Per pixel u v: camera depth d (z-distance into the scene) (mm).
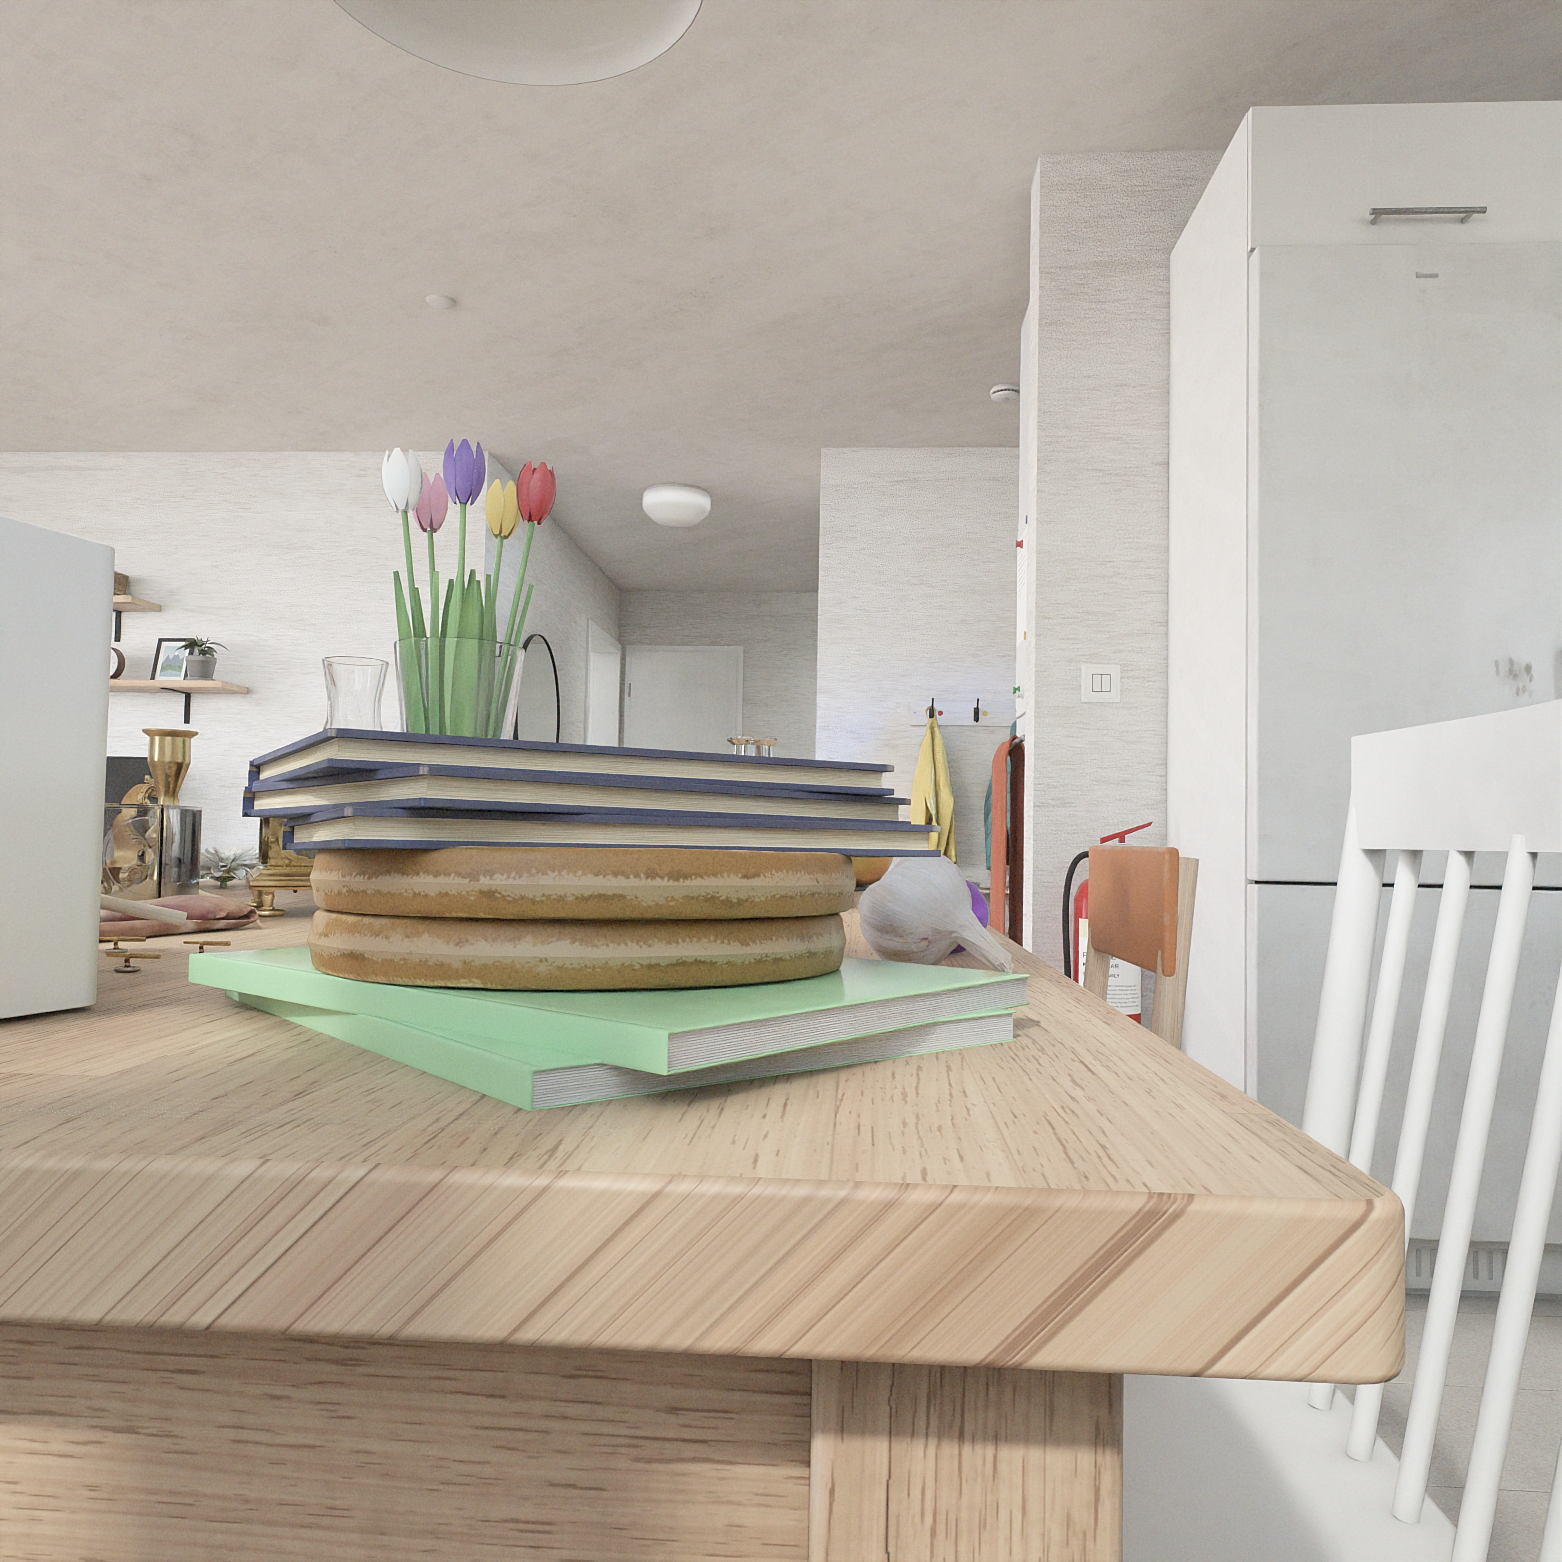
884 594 4991
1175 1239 213
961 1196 216
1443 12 2347
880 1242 216
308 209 3177
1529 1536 1424
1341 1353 210
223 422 4863
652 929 334
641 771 378
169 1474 286
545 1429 281
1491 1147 2104
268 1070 310
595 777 350
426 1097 282
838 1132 256
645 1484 279
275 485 5221
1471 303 2168
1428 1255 2198
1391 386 2171
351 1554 283
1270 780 2155
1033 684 2818
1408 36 2419
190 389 4502
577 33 1230
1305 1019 2134
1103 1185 220
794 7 2368
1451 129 2217
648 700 7987
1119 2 2337
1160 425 2807
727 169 2948
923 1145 246
